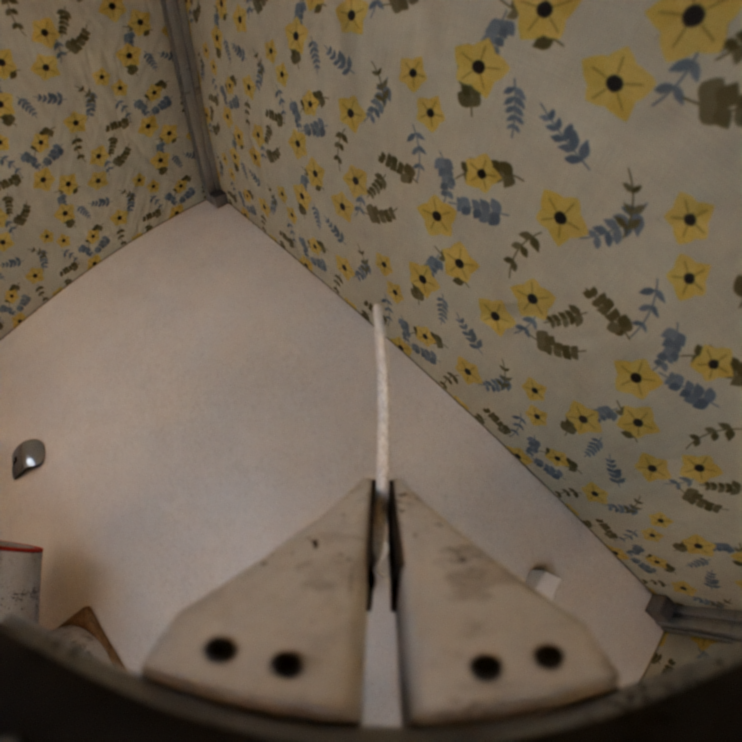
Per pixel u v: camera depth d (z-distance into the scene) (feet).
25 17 0.655
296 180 1.598
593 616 1.165
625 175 0.538
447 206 1.037
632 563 1.239
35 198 1.349
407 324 1.683
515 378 1.299
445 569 0.186
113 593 1.050
